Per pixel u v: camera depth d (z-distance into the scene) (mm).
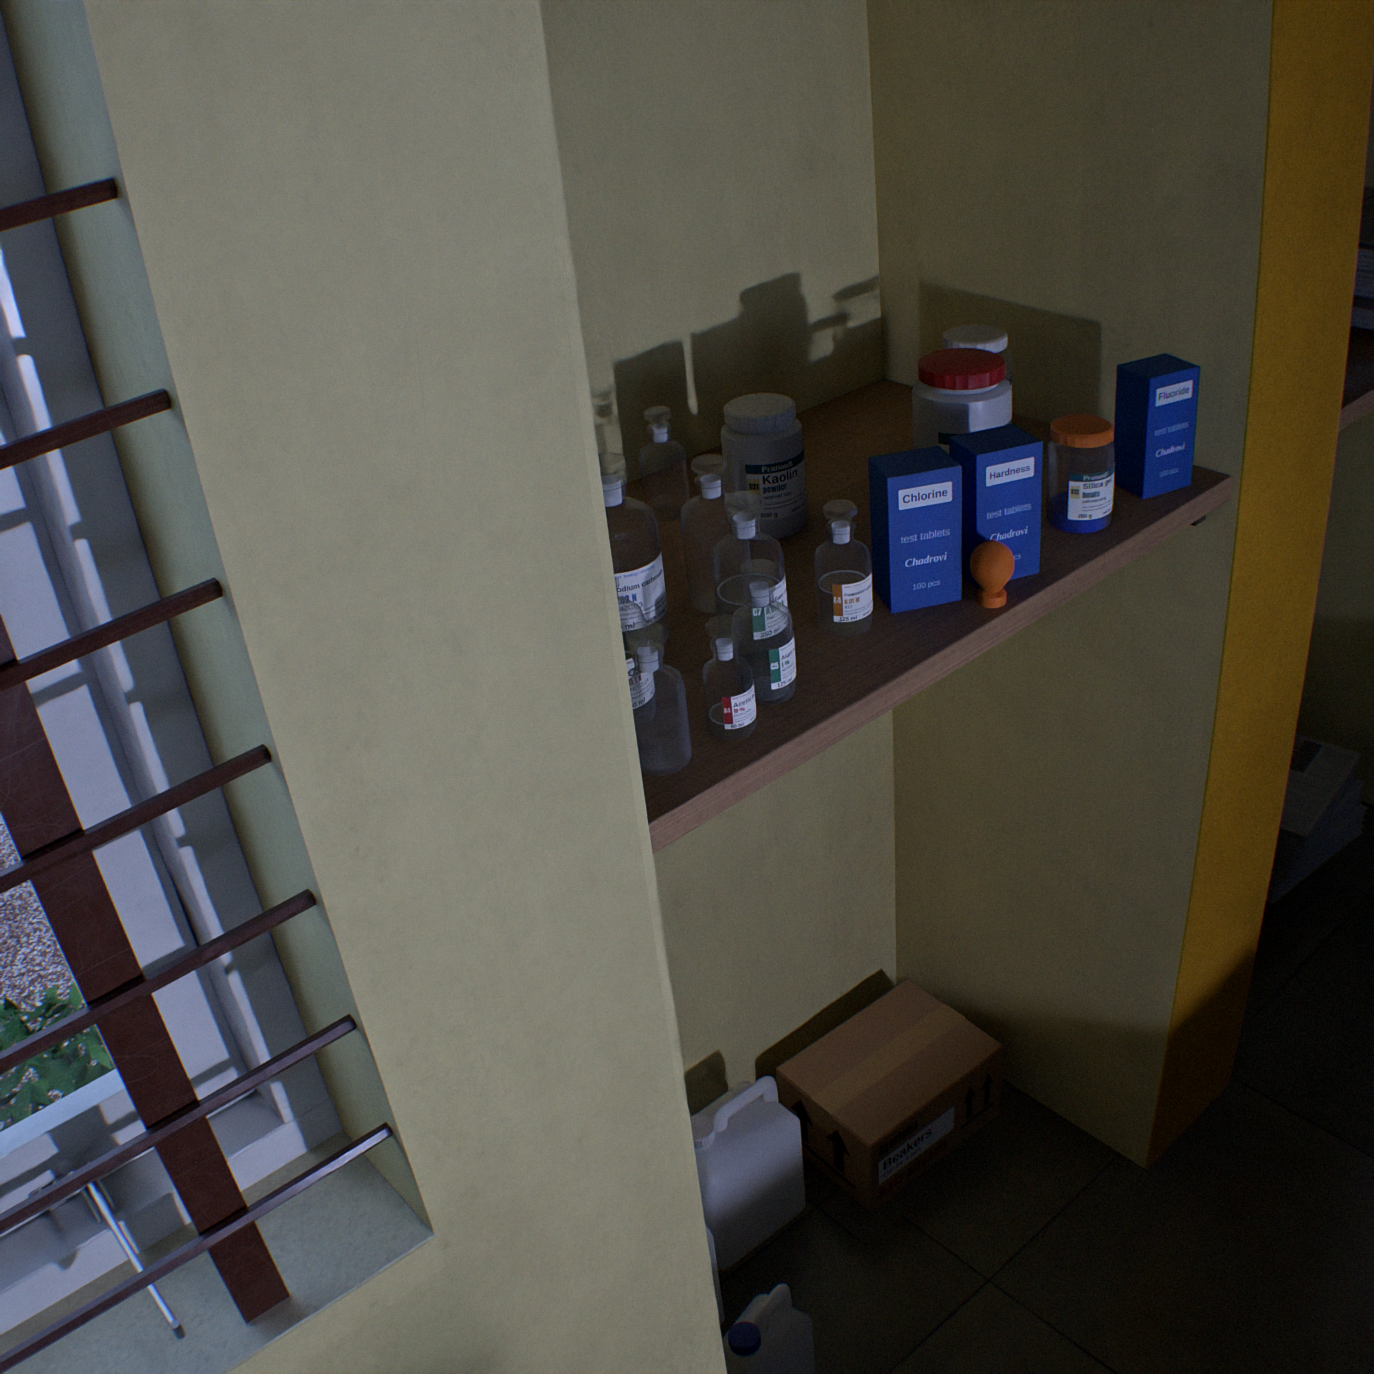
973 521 1313
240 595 763
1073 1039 2148
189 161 656
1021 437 1300
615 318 1551
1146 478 1473
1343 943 2514
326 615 805
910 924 2365
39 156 733
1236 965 2065
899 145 1686
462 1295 1107
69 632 902
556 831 992
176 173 654
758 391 1738
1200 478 1519
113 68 613
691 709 1205
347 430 771
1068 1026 2145
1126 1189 2106
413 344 780
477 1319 1132
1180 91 1364
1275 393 1500
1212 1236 2008
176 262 671
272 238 700
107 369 782
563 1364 1241
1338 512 2648
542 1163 1114
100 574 853
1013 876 2104
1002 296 1667
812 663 1252
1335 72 1364
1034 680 1901
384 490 801
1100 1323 1906
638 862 1062
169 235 663
